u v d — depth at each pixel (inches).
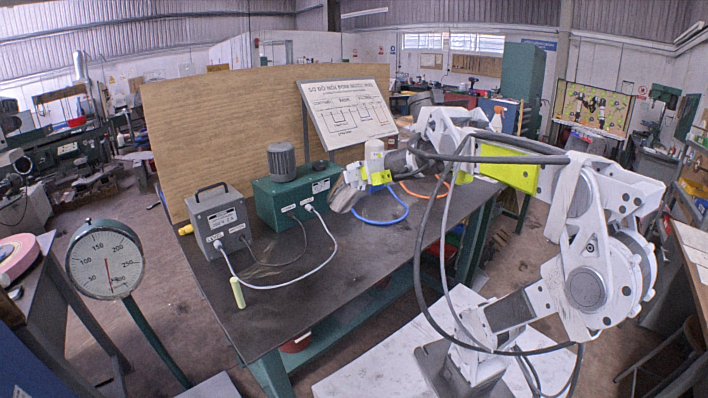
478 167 12.65
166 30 278.15
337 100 45.38
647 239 69.08
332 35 286.00
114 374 36.56
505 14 194.53
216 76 33.76
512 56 126.07
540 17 174.64
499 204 91.59
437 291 68.90
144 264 29.86
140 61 267.55
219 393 39.64
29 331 17.70
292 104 43.81
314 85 43.39
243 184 42.80
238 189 42.47
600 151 100.34
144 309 59.07
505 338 13.73
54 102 210.18
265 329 21.66
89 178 109.91
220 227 28.75
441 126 14.59
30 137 107.60
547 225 8.93
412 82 272.25
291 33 253.29
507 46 125.76
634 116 145.66
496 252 82.25
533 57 118.07
